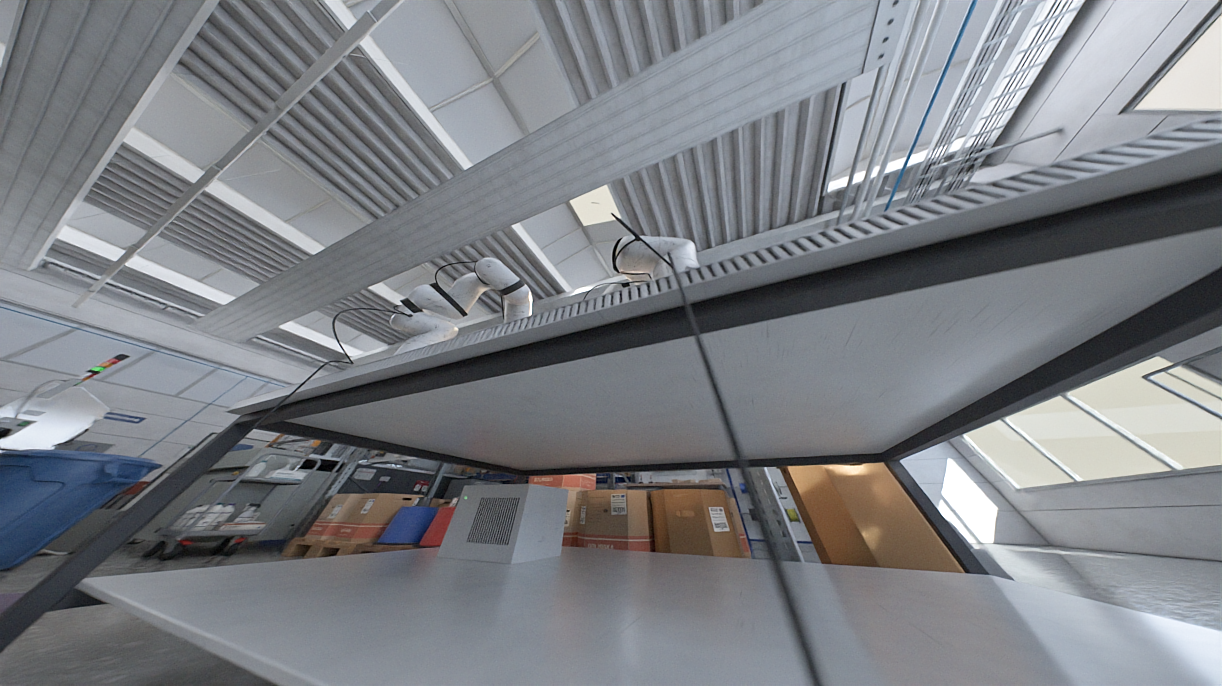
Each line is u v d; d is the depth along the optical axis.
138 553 2.057
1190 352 2.754
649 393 0.585
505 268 0.798
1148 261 0.271
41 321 5.216
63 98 2.864
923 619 0.405
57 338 5.292
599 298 0.358
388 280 6.539
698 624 0.368
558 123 2.970
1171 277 0.288
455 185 3.553
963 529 5.188
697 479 4.063
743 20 2.333
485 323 6.931
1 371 4.776
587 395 0.601
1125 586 1.638
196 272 6.462
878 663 0.277
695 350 0.431
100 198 4.544
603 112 2.882
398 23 3.159
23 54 2.589
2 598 0.818
